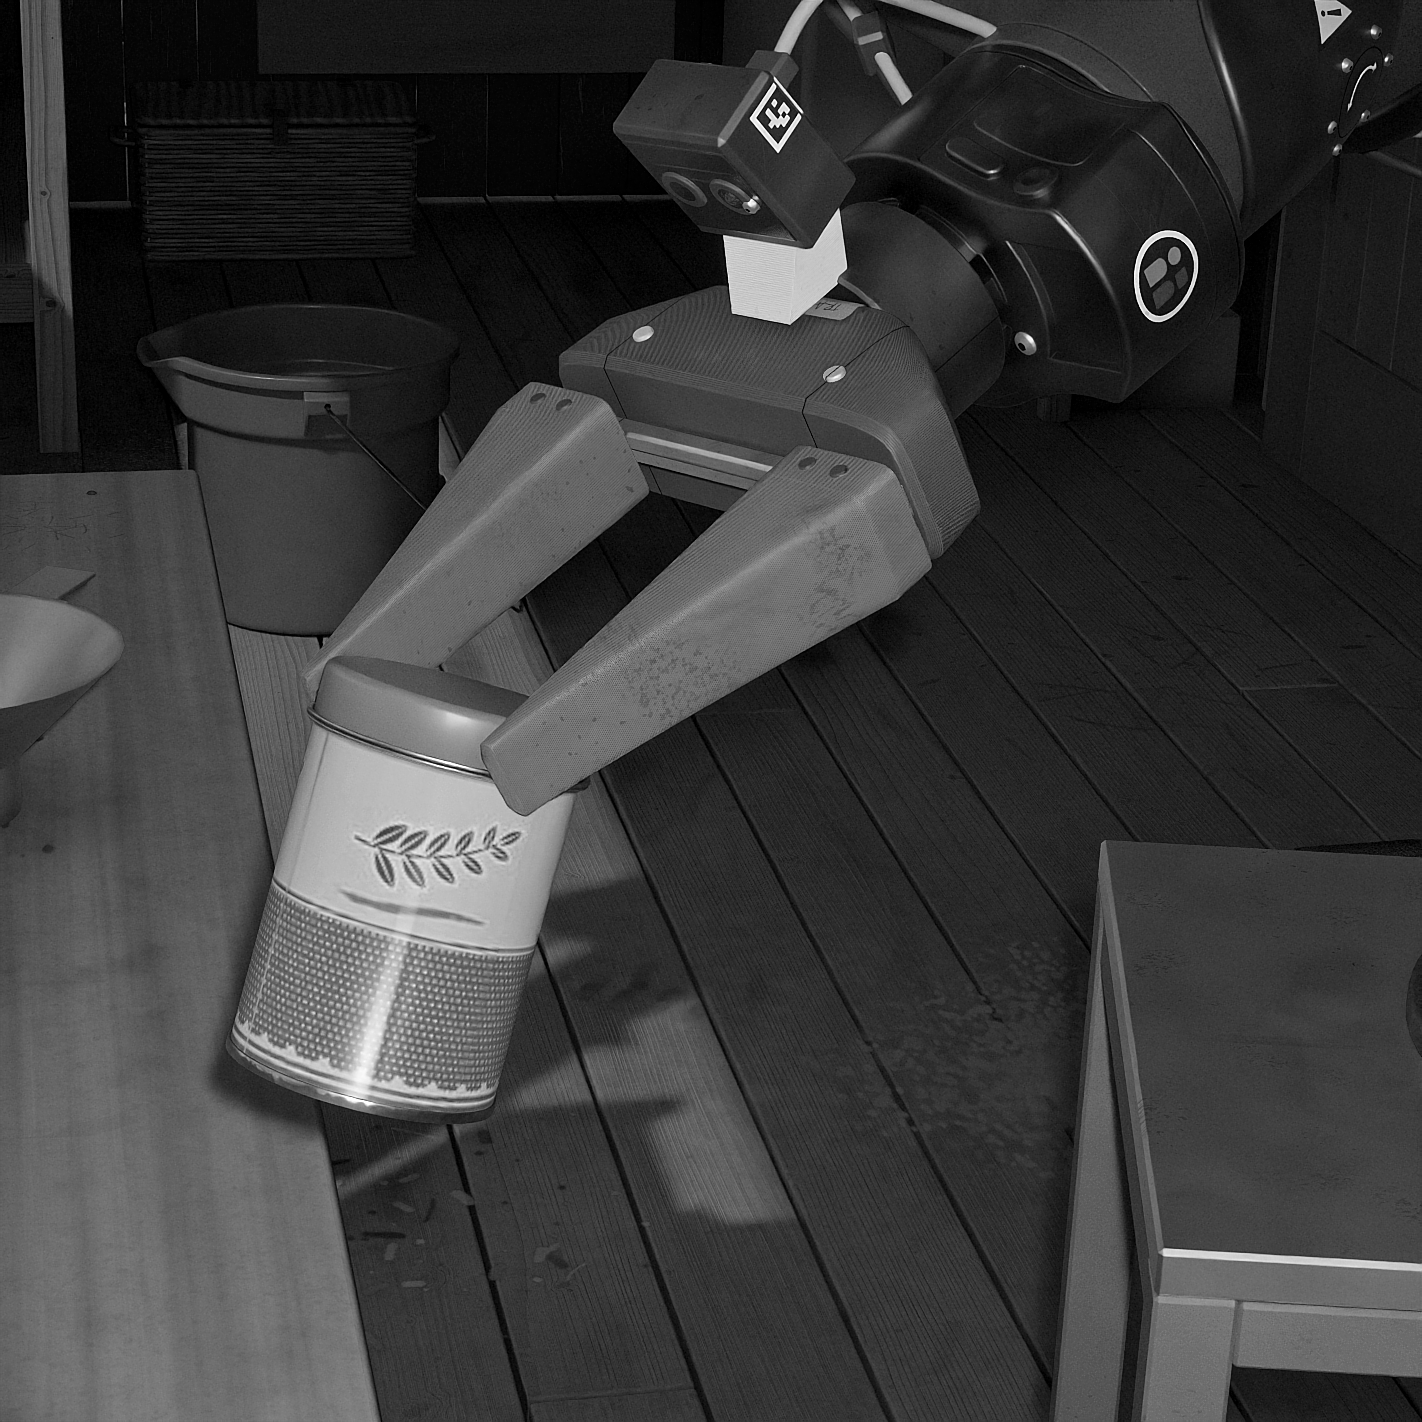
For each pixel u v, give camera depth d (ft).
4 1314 2.843
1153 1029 3.435
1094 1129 3.964
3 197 14.010
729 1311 7.362
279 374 11.861
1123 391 2.612
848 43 15.683
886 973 9.022
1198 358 14.418
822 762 10.449
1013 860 9.777
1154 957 3.600
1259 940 3.651
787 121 2.463
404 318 11.750
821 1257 7.616
